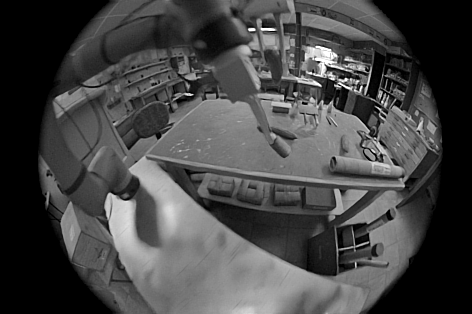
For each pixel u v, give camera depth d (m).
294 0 0.859
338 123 0.652
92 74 0.127
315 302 0.137
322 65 2.600
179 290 0.190
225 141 0.556
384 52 0.818
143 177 0.516
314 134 0.564
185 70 3.615
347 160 0.345
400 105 0.900
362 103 1.743
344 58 2.343
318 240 0.624
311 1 0.736
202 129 0.651
